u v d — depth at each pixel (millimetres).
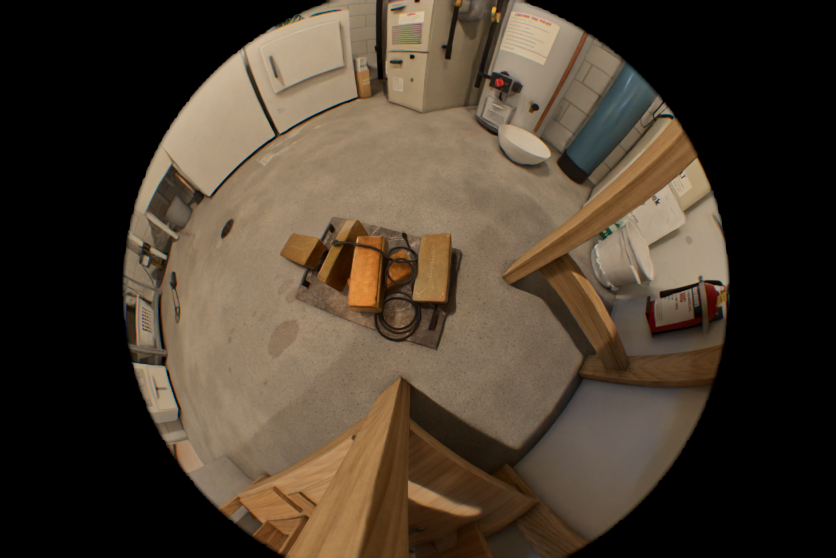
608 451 155
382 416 225
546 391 446
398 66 496
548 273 386
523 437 402
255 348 403
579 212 249
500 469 360
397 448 143
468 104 864
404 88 648
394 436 163
